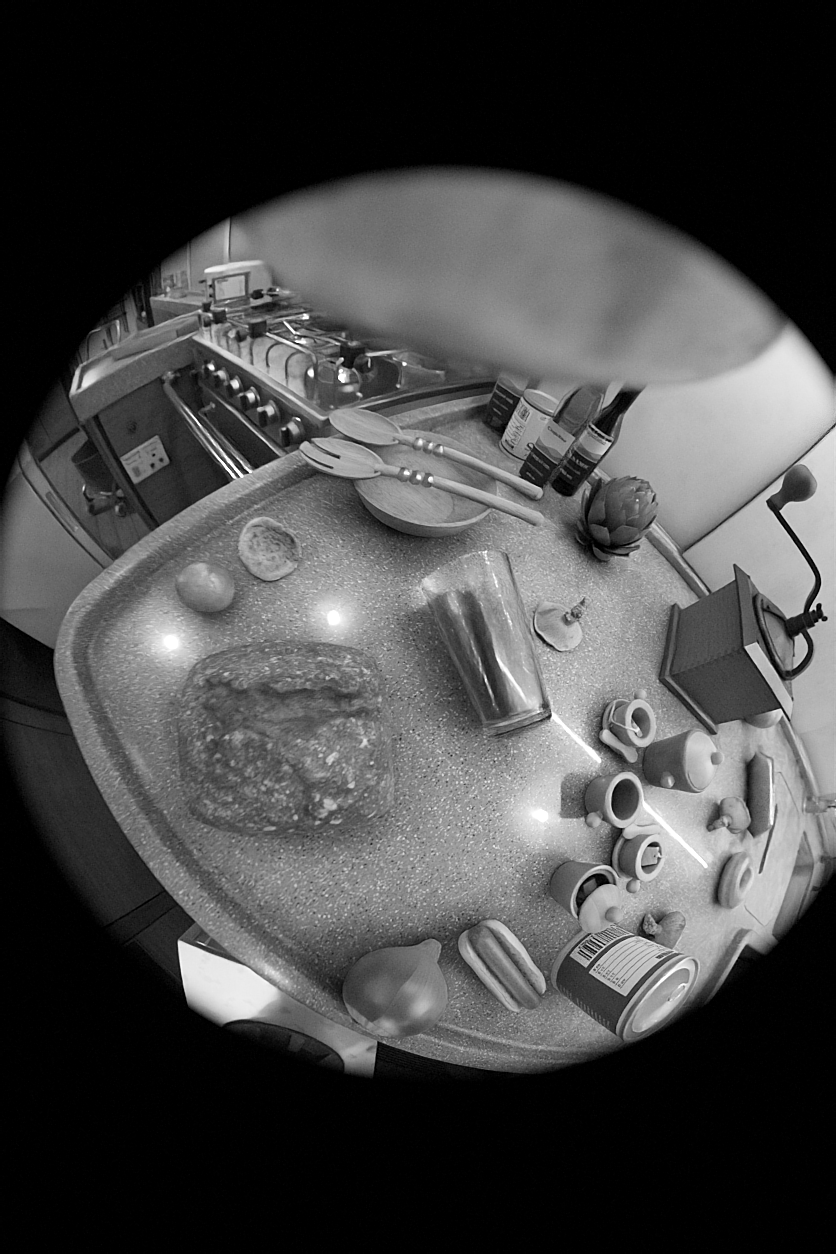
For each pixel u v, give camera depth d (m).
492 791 0.244
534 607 0.340
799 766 0.412
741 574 0.297
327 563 0.291
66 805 0.366
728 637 0.278
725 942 0.193
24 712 0.358
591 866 0.196
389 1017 0.087
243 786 0.132
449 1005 0.140
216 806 0.130
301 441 0.403
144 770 0.164
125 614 0.205
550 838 0.237
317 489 0.327
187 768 0.133
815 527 0.241
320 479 0.335
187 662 0.213
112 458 0.498
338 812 0.157
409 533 0.305
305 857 0.182
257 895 0.155
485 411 0.503
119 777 0.135
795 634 0.224
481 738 0.262
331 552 0.298
